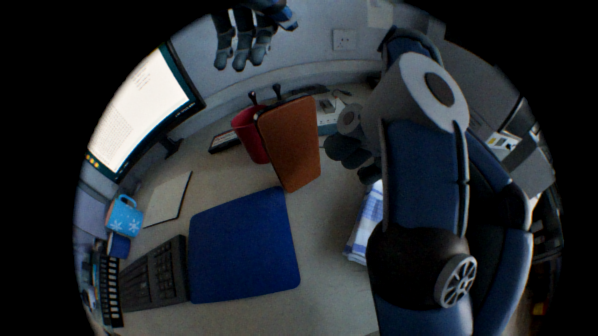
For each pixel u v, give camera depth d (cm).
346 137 9.1
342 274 20.4
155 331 18.2
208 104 32.1
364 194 24.2
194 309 19.9
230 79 28.9
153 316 19.3
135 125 15.3
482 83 11.5
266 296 20.2
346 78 39.2
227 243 22.9
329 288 19.9
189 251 23.1
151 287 20.1
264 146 14.7
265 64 28.4
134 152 21.5
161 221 26.1
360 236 19.8
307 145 18.0
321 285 20.2
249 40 9.8
